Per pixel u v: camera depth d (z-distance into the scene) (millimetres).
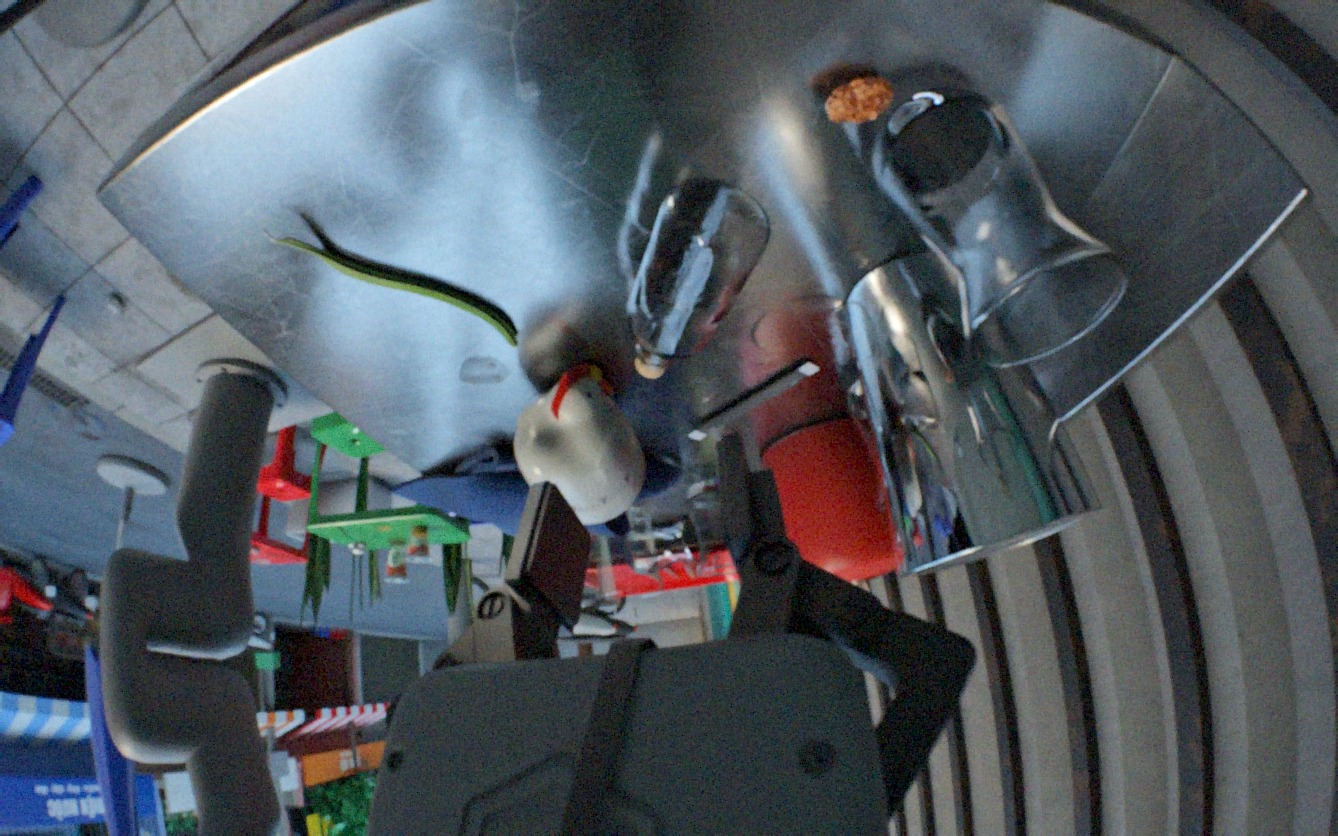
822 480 365
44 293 670
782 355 285
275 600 6172
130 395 1232
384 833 67
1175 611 181
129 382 1168
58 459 1435
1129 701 226
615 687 78
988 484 156
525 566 128
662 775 65
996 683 383
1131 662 234
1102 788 227
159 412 1386
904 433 190
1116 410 230
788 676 71
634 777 65
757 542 117
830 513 355
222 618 339
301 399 508
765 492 128
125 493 1679
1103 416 243
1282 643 113
